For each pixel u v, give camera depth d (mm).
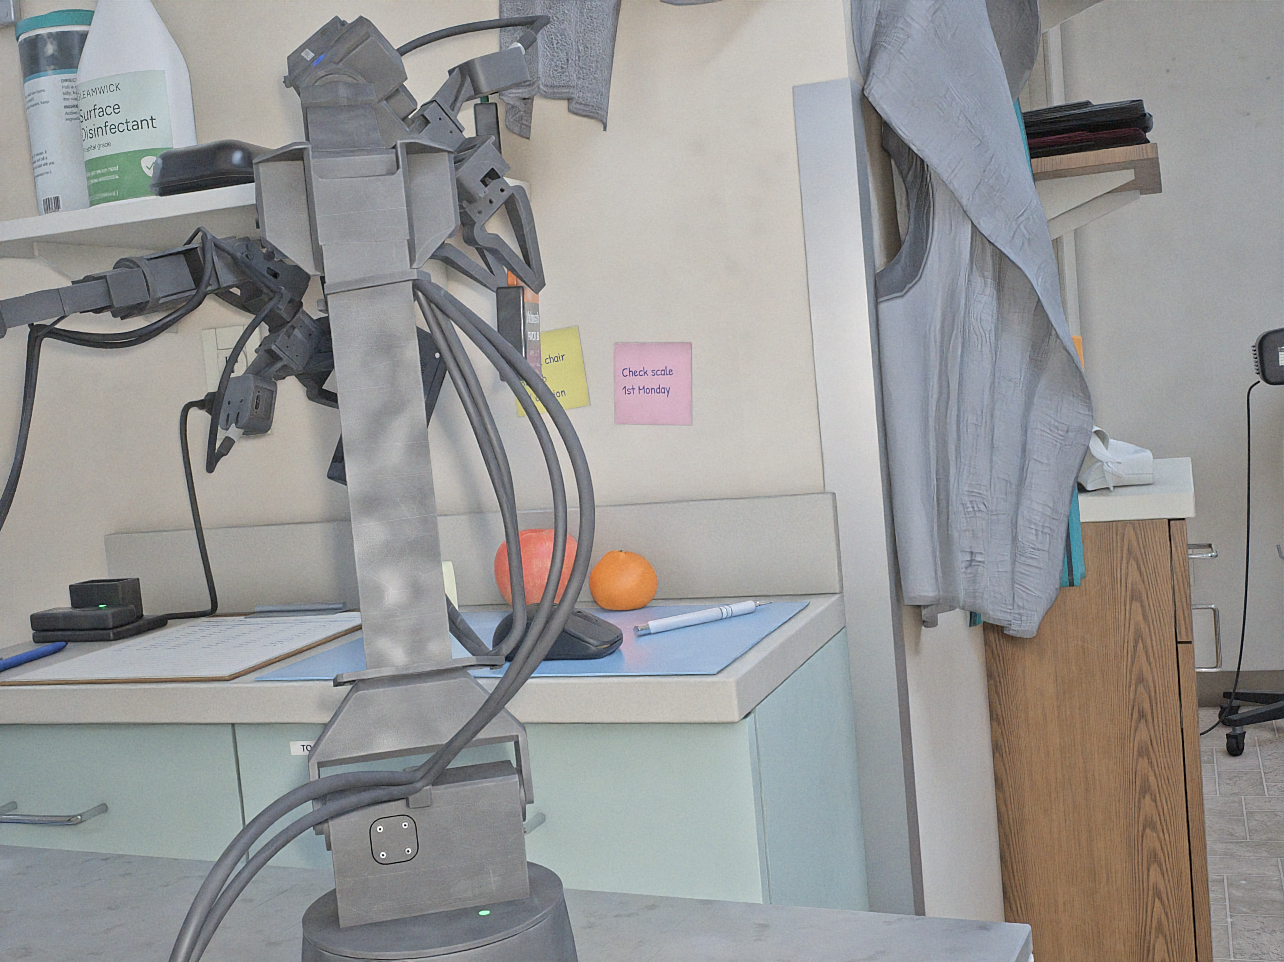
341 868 671
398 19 1419
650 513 1361
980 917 1711
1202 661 4083
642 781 1056
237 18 1480
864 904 1327
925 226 1338
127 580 1465
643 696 1022
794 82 1294
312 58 963
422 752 682
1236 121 3917
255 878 1012
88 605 1466
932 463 1340
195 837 1197
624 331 1371
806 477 1326
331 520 1501
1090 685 1839
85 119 1375
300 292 1281
